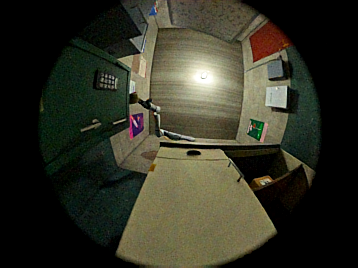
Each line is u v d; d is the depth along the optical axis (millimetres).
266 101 1031
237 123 2142
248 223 102
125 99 490
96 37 148
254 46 978
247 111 1771
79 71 130
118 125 451
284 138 735
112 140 869
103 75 248
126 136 1195
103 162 687
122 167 962
